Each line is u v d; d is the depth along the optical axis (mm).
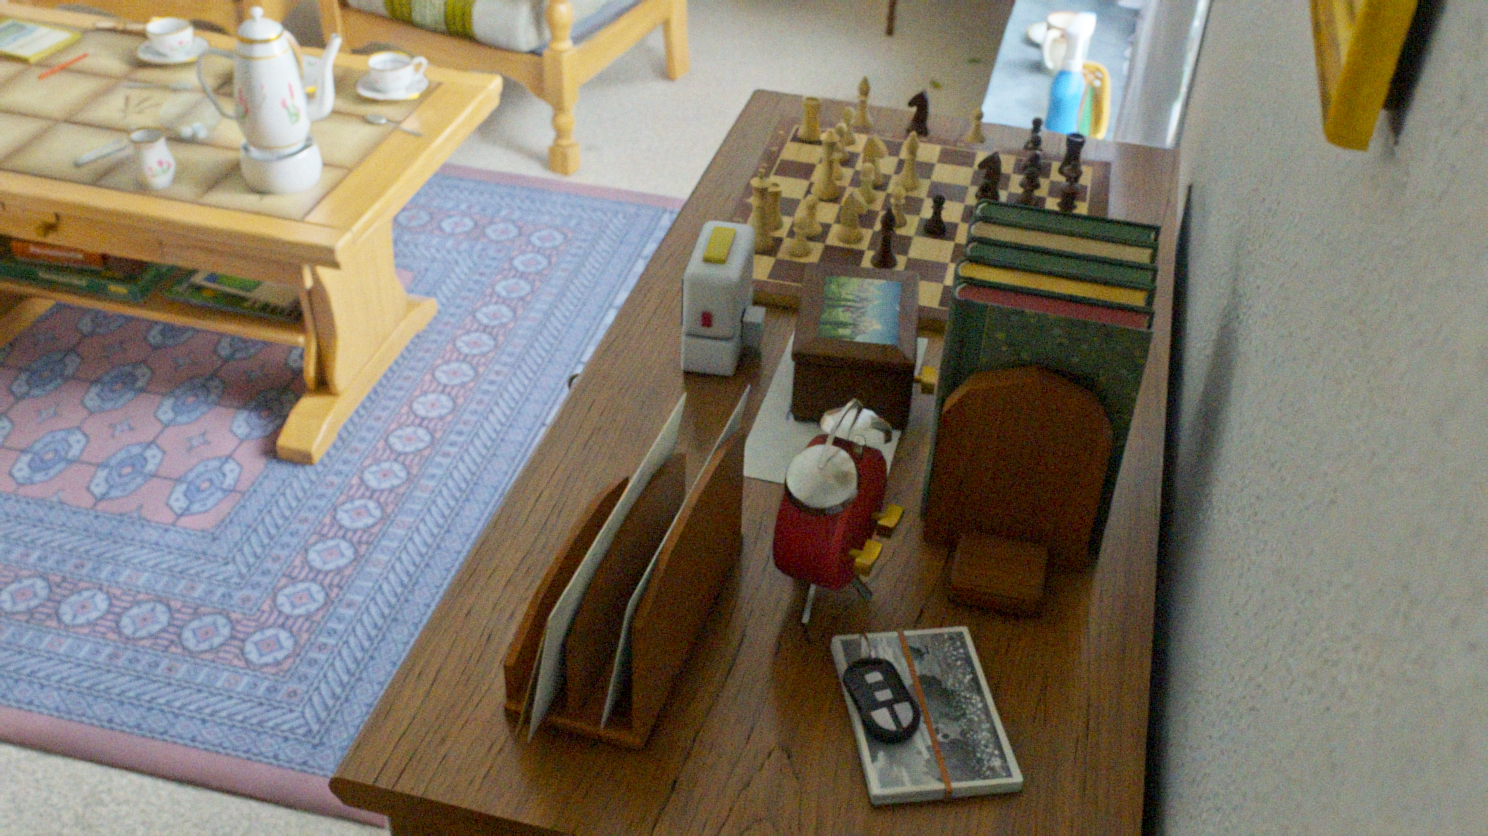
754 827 838
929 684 917
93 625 2525
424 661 930
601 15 3969
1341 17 638
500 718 895
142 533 2713
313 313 2879
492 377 3138
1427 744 407
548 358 3201
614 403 1152
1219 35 1514
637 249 3578
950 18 4822
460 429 2992
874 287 1173
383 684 2442
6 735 2330
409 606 2588
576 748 879
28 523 2723
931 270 1305
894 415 1124
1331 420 613
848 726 900
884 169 1453
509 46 3709
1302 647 586
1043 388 939
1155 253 1004
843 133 1446
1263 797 606
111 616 2543
